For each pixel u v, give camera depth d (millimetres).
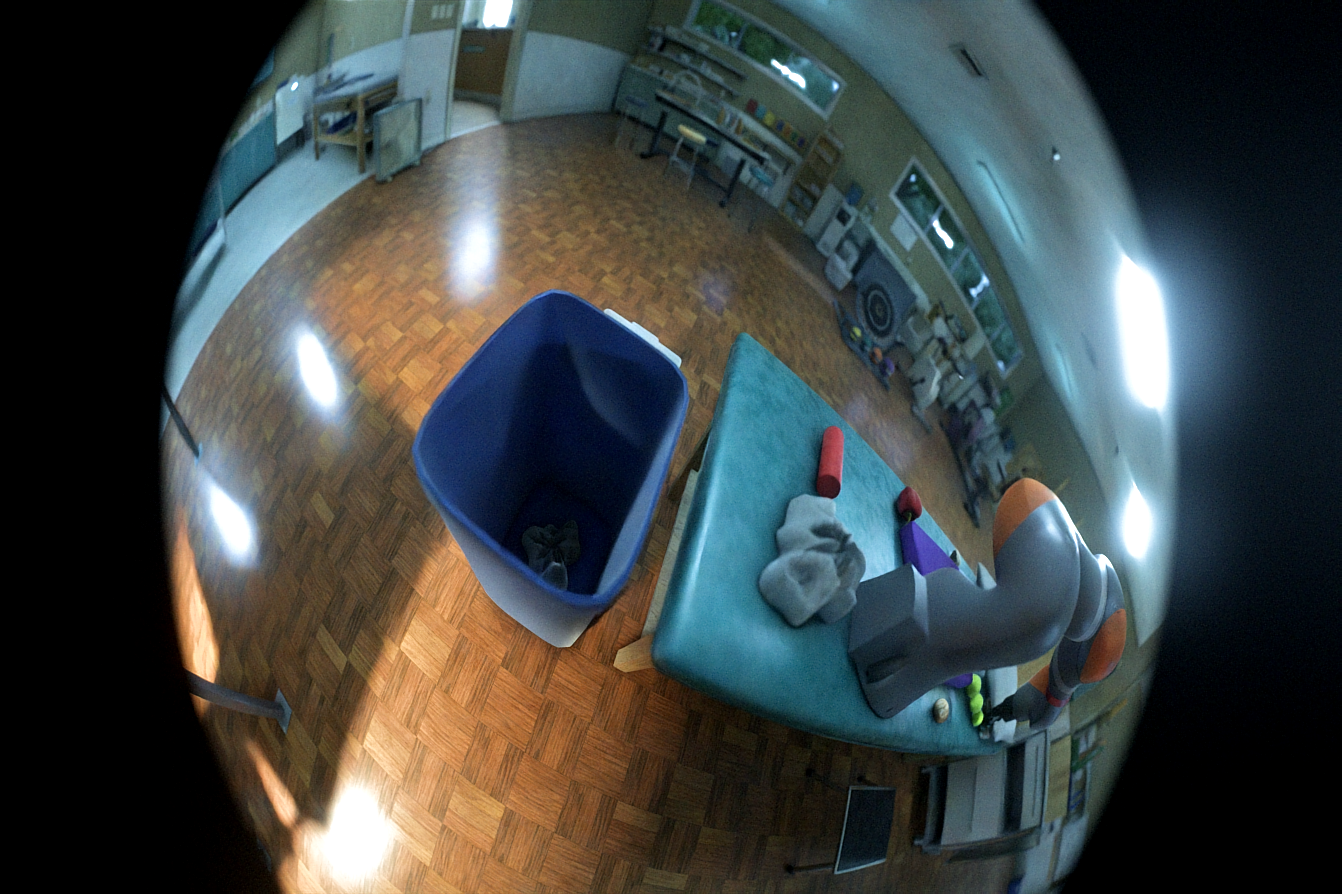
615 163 2797
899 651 400
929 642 359
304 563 491
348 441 725
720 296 2156
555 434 861
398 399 887
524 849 515
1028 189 1109
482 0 2782
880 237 4555
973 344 4624
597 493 983
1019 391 4378
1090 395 1435
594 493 990
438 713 587
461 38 2088
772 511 537
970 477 4258
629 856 610
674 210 2666
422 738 531
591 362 661
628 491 875
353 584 586
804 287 3260
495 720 657
